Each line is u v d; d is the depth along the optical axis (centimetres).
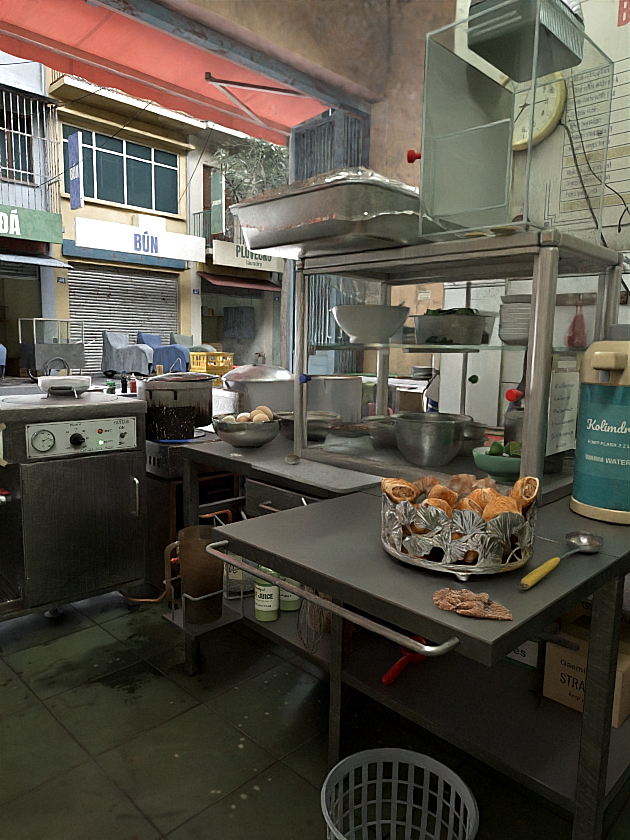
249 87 380.4
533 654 123.9
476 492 86.1
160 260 1538.0
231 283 1630.2
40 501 179.8
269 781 128.2
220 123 425.8
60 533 184.9
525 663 125.3
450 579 72.6
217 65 370.5
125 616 203.3
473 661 127.5
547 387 101.5
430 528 71.4
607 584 82.7
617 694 105.2
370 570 75.0
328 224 110.4
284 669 172.2
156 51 350.8
